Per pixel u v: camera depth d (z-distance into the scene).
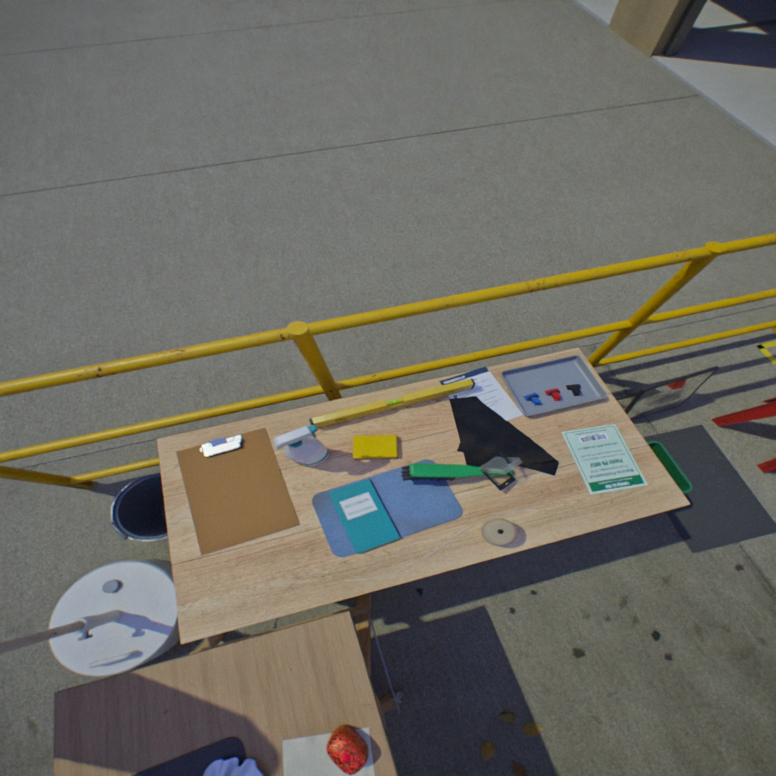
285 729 0.845
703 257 1.136
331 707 0.863
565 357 1.241
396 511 1.048
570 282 1.085
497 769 1.338
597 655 1.487
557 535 1.025
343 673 0.891
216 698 0.869
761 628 1.528
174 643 1.477
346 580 0.973
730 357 2.095
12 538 1.671
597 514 1.050
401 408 1.191
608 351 1.735
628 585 1.595
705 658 1.483
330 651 0.910
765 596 1.579
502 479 1.092
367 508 1.040
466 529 1.029
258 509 1.051
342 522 1.024
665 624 1.533
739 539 1.672
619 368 2.062
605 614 1.548
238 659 0.902
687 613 1.551
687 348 2.121
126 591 1.469
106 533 1.681
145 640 1.399
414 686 1.442
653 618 1.543
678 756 1.354
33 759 1.346
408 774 1.331
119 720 0.851
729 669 1.468
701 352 2.109
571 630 1.523
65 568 1.619
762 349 2.118
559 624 1.532
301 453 0.970
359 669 0.894
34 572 1.612
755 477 1.800
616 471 1.101
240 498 1.064
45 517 1.711
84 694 0.872
